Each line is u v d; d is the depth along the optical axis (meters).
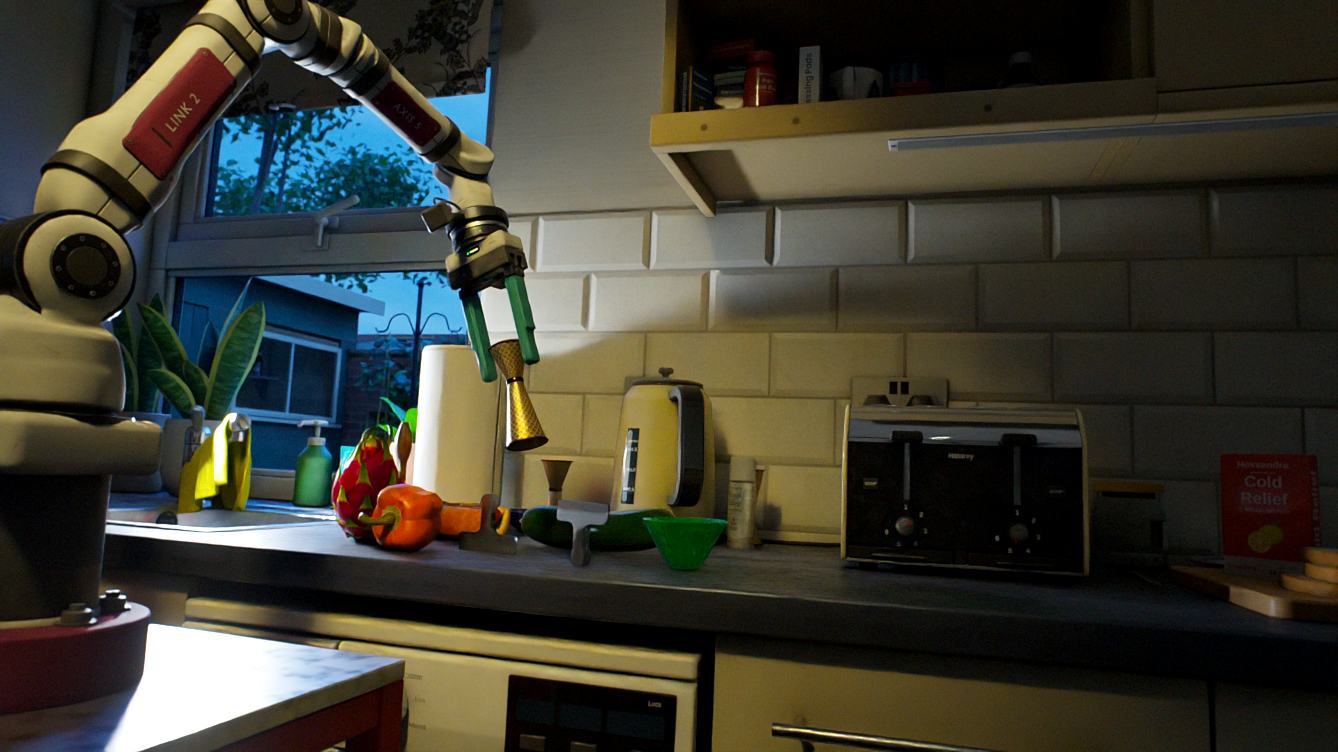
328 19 0.820
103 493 0.620
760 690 0.802
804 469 1.400
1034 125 1.044
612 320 1.527
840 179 1.361
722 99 1.299
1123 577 1.053
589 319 1.545
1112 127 1.072
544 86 1.638
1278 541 0.918
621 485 1.290
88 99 1.985
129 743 0.489
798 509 1.392
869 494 1.021
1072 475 0.960
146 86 0.680
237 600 0.991
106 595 0.639
